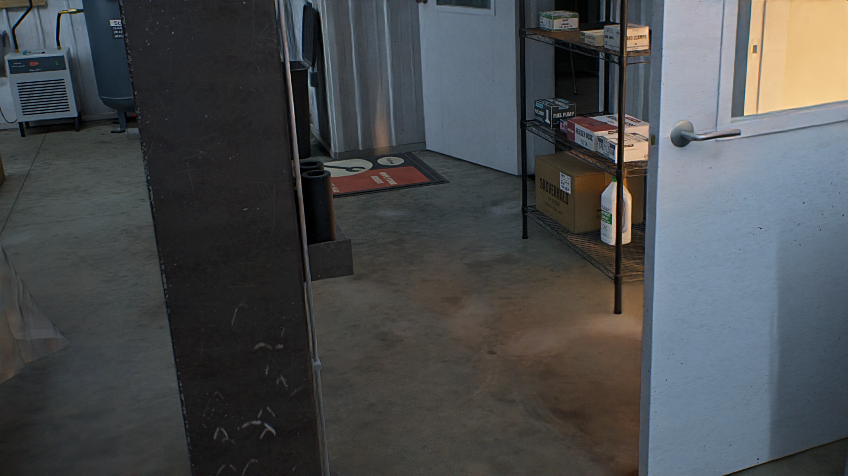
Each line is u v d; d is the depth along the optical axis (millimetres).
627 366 3191
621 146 3377
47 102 7187
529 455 2704
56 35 7240
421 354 3352
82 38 7523
